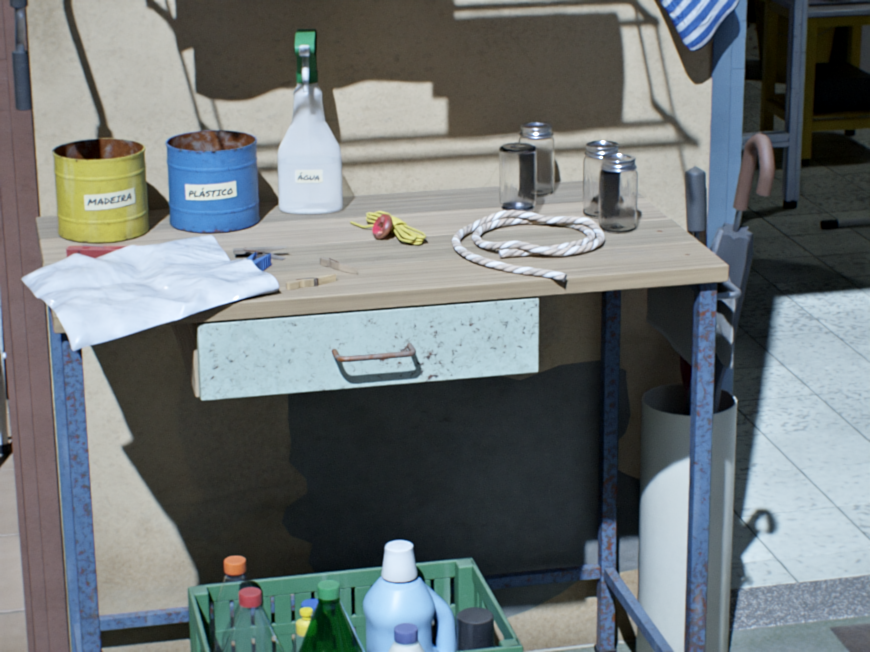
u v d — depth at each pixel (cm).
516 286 285.1
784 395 472.8
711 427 299.4
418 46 322.9
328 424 338.1
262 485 339.2
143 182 306.0
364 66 322.0
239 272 283.6
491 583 348.4
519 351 288.4
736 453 441.0
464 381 340.8
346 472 341.2
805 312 527.5
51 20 310.2
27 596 339.8
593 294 341.5
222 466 336.8
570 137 332.6
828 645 360.1
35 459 329.3
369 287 282.9
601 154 310.0
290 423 337.0
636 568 358.4
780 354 498.5
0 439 444.1
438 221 312.8
